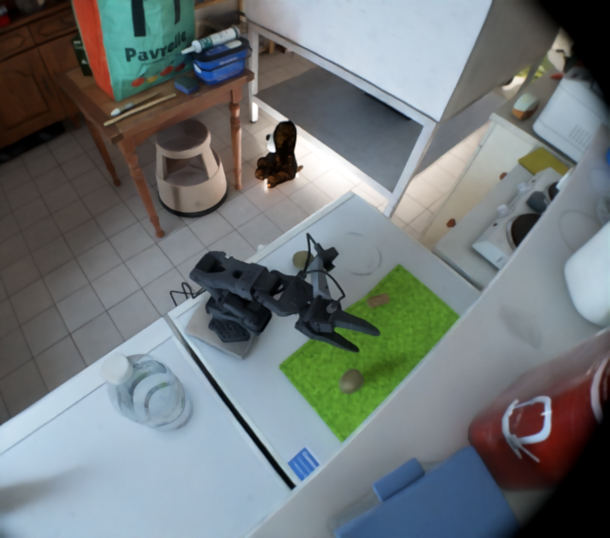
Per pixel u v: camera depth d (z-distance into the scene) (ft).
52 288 5.618
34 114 6.966
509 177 3.183
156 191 6.842
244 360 2.219
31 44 5.961
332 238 2.764
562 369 0.465
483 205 2.968
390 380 2.130
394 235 2.781
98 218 6.457
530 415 0.439
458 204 4.889
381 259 2.650
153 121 4.244
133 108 4.323
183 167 6.151
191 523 1.712
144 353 2.242
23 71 6.206
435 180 7.045
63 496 1.758
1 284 5.650
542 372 0.537
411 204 6.661
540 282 0.791
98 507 1.738
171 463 1.882
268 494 1.797
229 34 4.363
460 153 7.557
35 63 6.258
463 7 3.253
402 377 2.139
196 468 1.870
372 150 6.391
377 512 0.402
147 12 3.487
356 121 6.892
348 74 5.109
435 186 6.947
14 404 4.559
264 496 1.792
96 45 4.008
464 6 3.238
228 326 2.222
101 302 5.485
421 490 0.414
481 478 0.417
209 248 6.073
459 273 2.649
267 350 2.256
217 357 2.230
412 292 2.477
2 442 1.900
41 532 1.636
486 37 3.423
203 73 4.462
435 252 2.745
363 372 2.161
